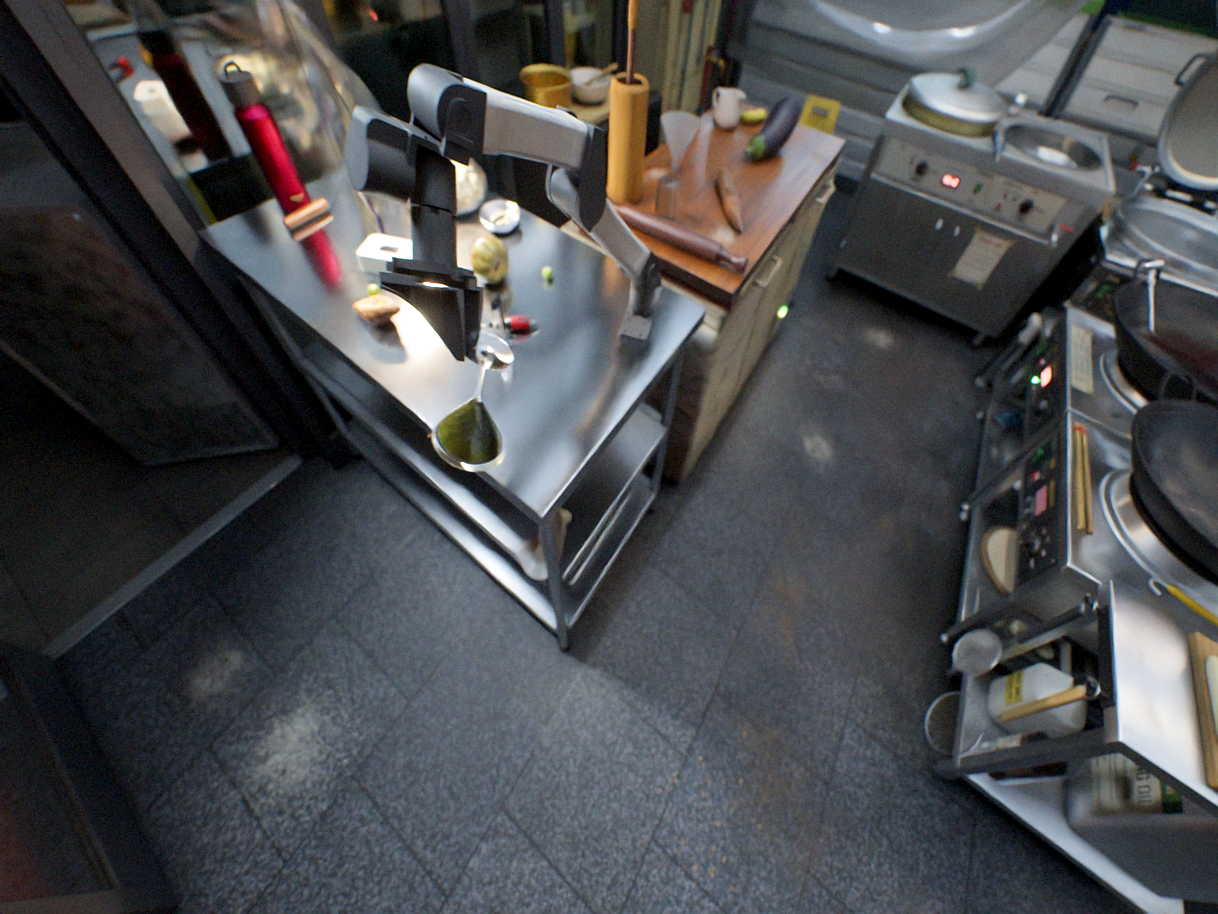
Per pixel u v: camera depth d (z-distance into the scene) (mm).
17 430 1715
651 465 1787
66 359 1316
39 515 1538
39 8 776
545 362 935
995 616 1316
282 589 1461
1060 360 1607
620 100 1117
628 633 1462
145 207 1043
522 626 1450
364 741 1250
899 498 1835
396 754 1239
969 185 2019
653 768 1263
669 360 987
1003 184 1950
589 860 1145
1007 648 1181
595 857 1149
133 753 1198
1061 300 1982
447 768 1229
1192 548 994
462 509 1159
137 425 1524
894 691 1422
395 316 980
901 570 1657
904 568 1662
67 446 1693
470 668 1371
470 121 496
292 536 1562
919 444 2005
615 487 1212
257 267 1038
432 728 1278
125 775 1172
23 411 1764
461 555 1568
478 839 1152
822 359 2275
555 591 1068
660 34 2207
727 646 1462
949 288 2274
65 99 915
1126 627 943
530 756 1258
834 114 2576
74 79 837
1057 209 1893
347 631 1404
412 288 526
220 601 1426
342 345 920
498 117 525
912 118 2079
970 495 1795
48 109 903
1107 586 1002
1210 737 819
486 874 1116
